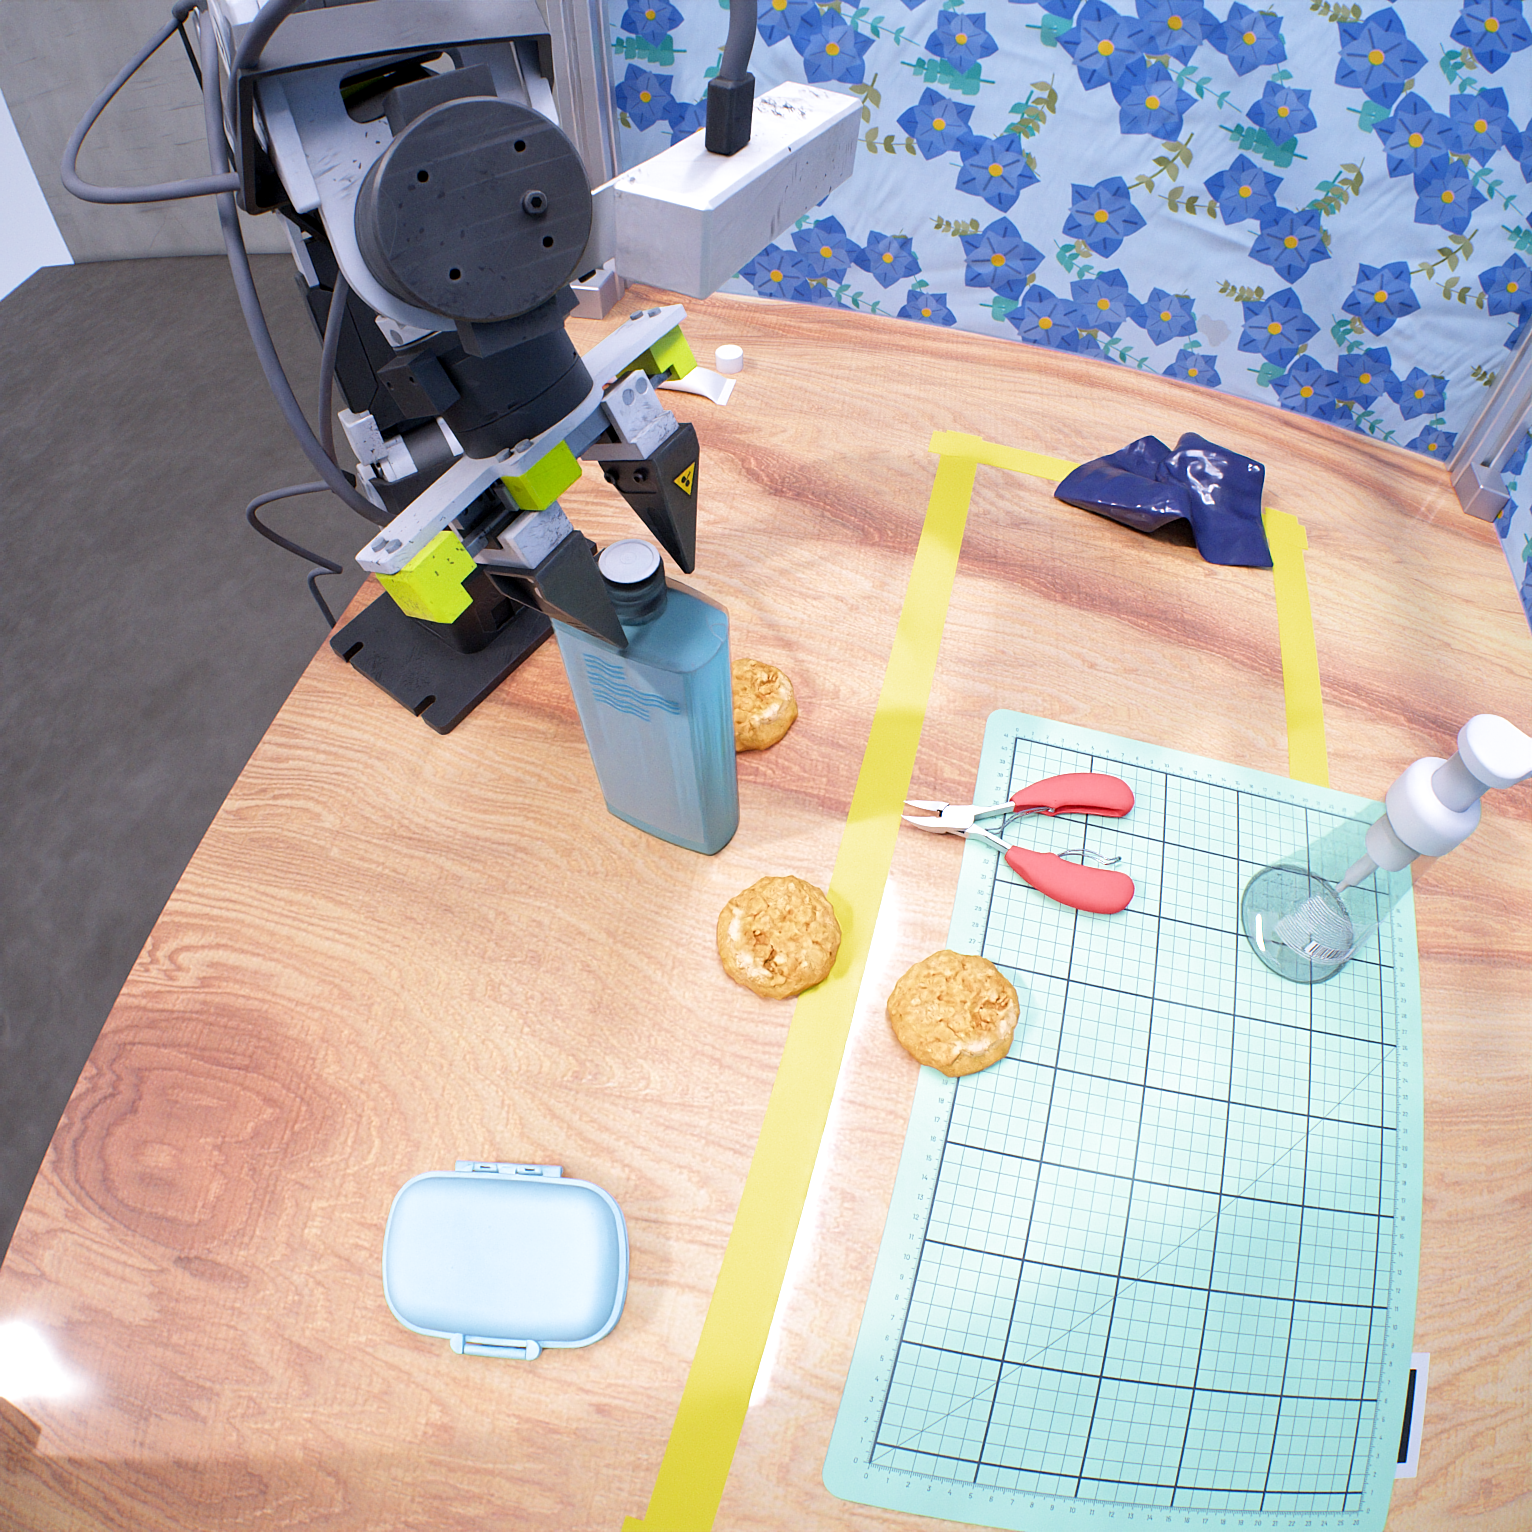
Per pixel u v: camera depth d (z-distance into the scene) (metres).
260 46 0.155
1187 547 0.656
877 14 0.583
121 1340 0.339
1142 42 0.544
